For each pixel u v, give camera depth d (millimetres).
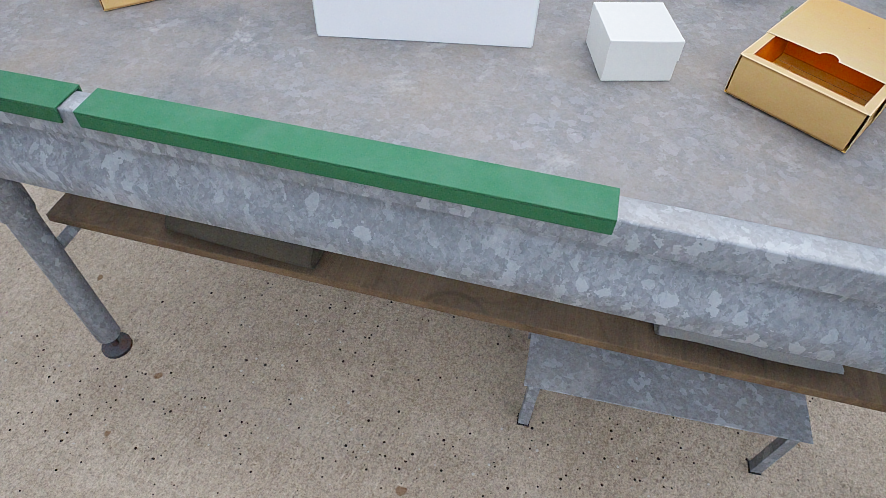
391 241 575
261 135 536
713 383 1034
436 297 947
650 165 582
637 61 651
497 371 1235
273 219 592
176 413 1154
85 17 721
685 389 1025
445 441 1137
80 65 658
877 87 658
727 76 684
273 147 527
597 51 675
